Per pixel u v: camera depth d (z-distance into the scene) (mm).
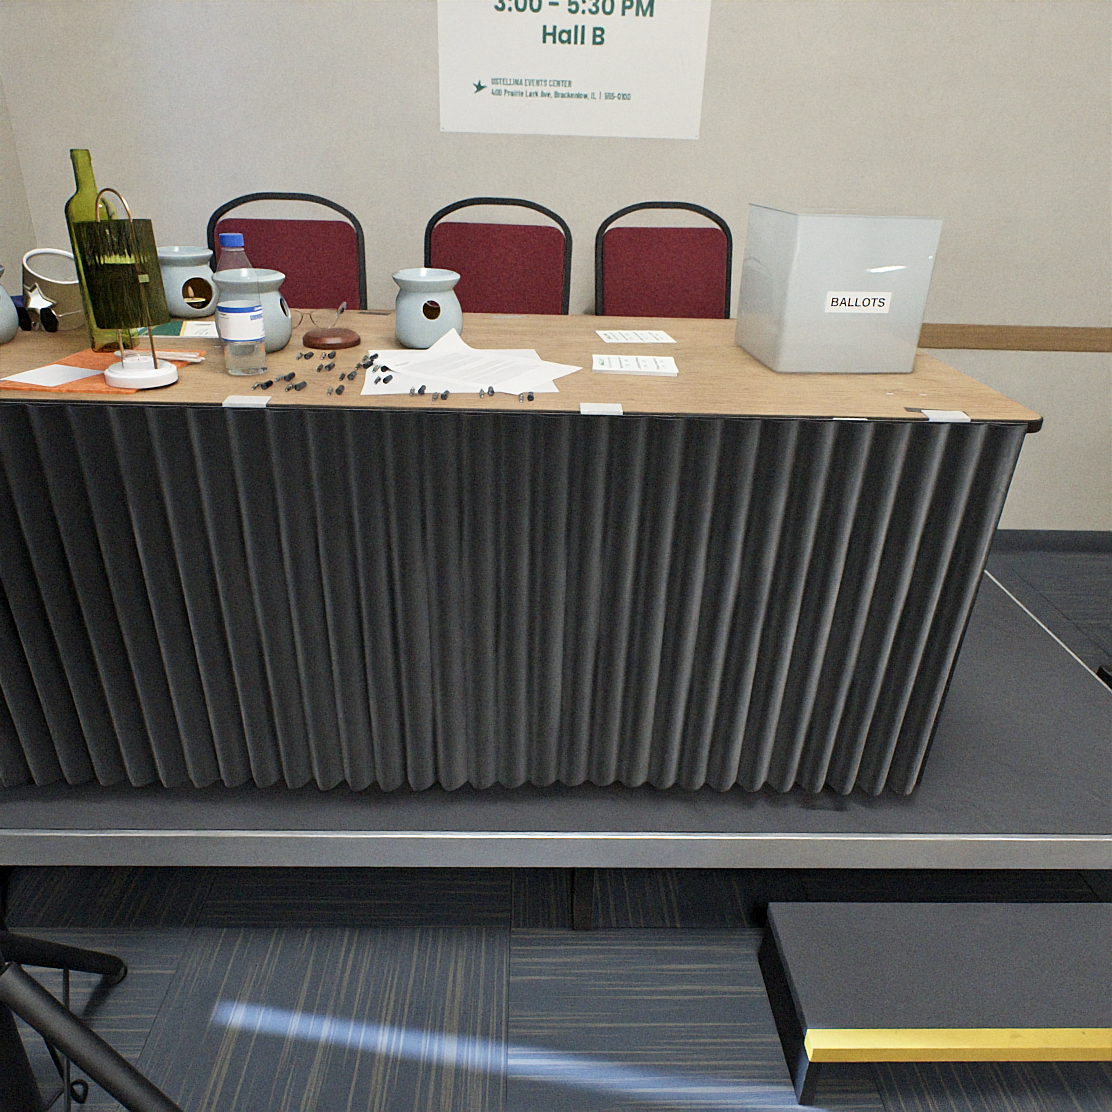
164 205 2785
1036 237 2889
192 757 1514
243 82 2641
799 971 1470
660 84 2668
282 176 2756
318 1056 1470
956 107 2716
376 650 1411
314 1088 1421
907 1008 1413
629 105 2691
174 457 1263
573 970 1636
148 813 1551
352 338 1587
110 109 2664
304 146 2721
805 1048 1386
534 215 2823
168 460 1263
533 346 1642
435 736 1532
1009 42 2643
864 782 1588
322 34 2592
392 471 1281
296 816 1555
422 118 2695
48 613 1386
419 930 1708
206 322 1743
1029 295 2970
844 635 1421
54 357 1460
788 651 1446
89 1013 1529
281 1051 1476
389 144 2724
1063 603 3029
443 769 1543
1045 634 2219
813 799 1634
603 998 1585
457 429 1262
